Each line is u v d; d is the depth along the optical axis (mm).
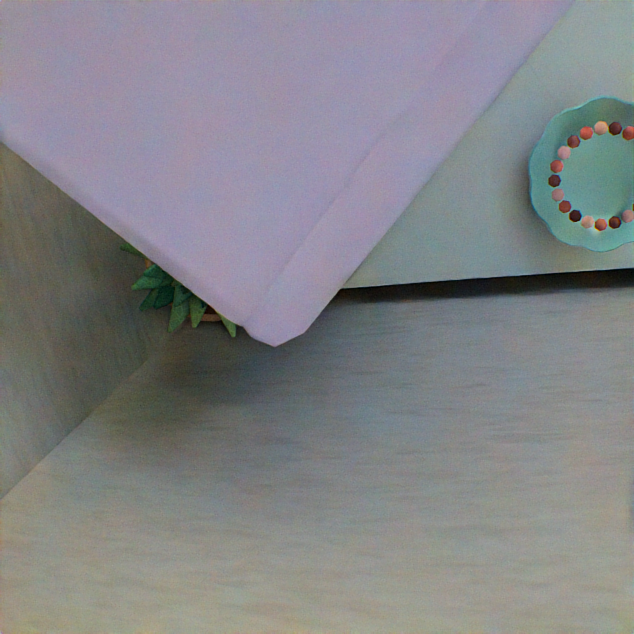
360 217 87
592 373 243
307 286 95
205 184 91
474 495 182
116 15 81
